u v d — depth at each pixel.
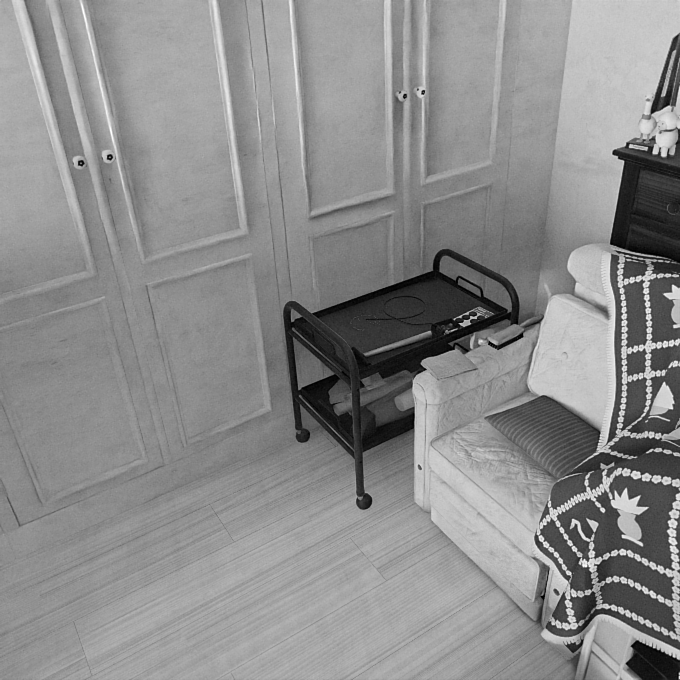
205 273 2.002
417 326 2.166
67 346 1.874
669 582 1.197
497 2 2.154
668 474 1.194
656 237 1.877
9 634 1.863
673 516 1.150
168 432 2.187
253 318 2.167
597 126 2.401
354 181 2.155
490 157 2.422
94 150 1.682
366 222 2.235
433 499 2.012
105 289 1.862
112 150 1.712
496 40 2.217
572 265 1.871
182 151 1.811
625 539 1.259
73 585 1.992
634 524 1.223
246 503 2.236
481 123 2.337
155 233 1.870
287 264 2.154
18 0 1.461
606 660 1.468
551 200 2.694
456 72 2.186
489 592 1.901
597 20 2.267
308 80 1.919
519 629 1.800
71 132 1.642
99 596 1.954
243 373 2.248
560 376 1.921
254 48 1.795
